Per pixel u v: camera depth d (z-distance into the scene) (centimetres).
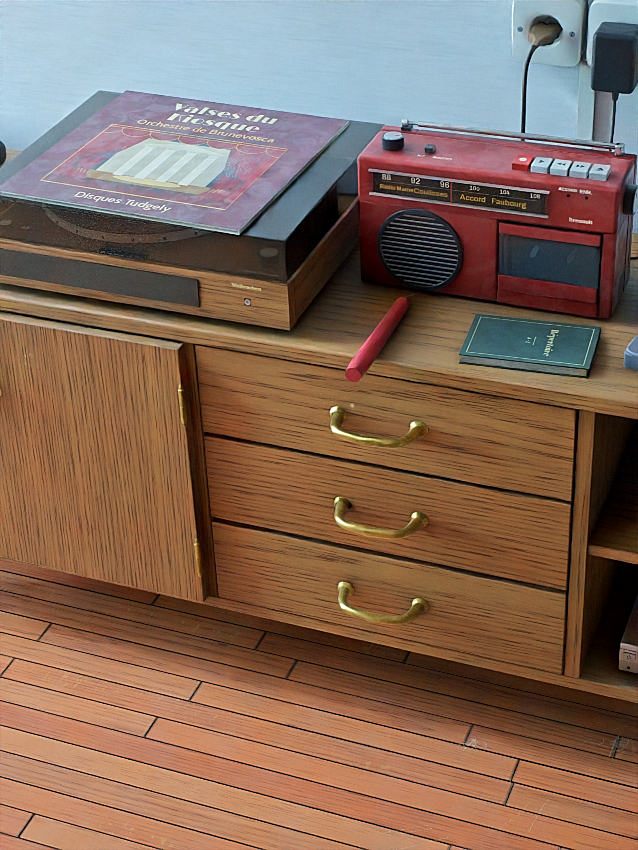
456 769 202.9
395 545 193.3
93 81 222.1
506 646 195.3
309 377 184.6
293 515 196.7
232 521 202.1
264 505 197.6
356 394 183.5
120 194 186.9
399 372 179.2
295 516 196.7
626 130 197.5
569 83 197.0
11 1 220.1
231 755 206.4
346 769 203.6
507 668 197.4
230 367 188.1
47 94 226.0
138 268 186.1
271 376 186.6
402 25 201.0
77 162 194.7
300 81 210.4
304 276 184.2
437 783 201.1
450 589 193.8
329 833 195.1
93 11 216.2
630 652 192.1
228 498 199.2
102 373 193.7
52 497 208.1
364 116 209.6
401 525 191.3
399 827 195.4
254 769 204.3
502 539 186.8
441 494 186.6
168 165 192.9
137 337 190.1
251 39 209.7
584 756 203.9
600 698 212.4
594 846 191.8
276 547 200.6
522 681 215.6
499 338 179.7
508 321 182.7
